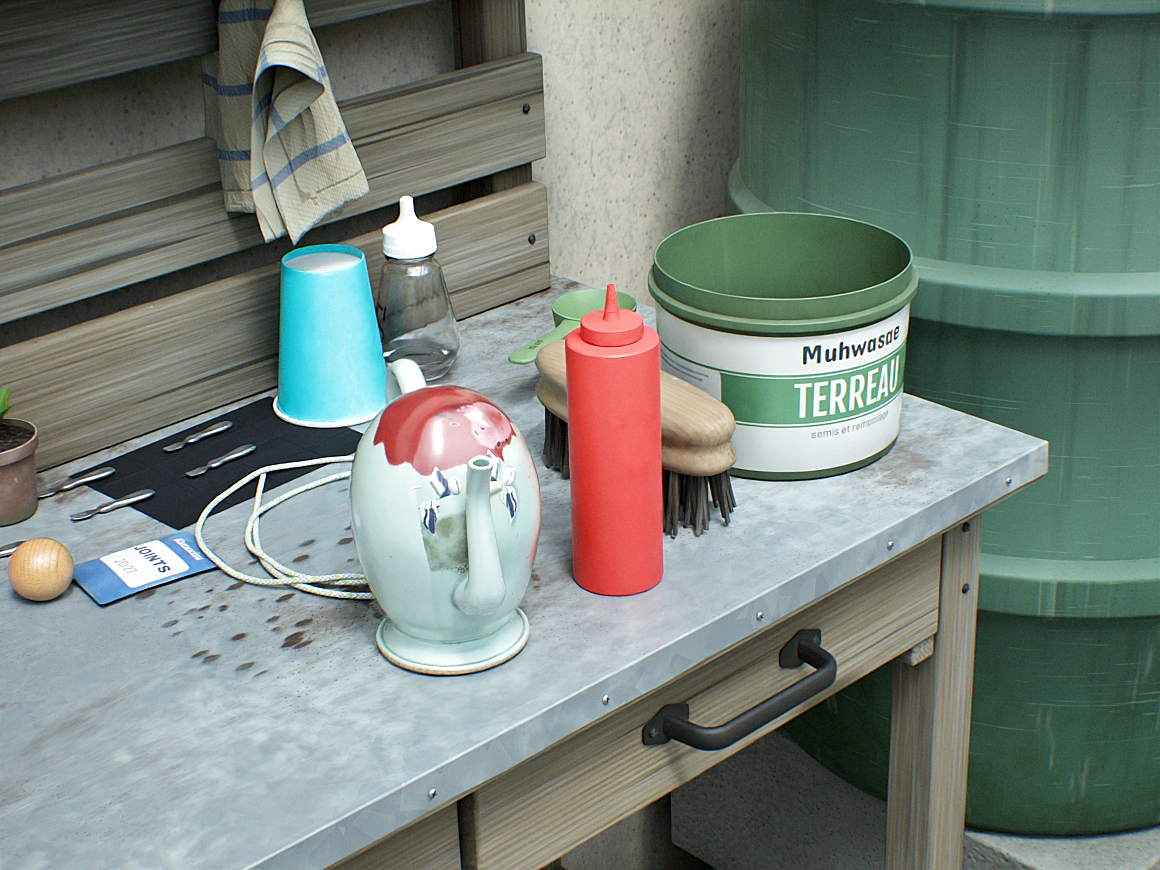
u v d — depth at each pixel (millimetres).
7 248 1337
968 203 1490
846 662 1357
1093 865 1703
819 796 1882
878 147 1517
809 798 1894
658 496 1206
